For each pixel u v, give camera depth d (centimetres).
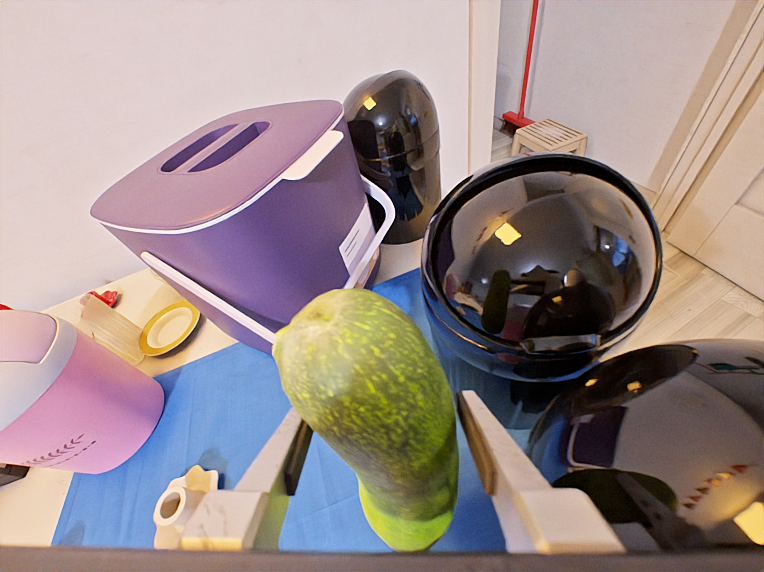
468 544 21.1
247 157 21.7
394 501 9.4
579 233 13.2
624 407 9.2
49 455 25.8
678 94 105.2
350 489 25.0
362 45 46.0
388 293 37.8
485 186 16.3
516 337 15.1
